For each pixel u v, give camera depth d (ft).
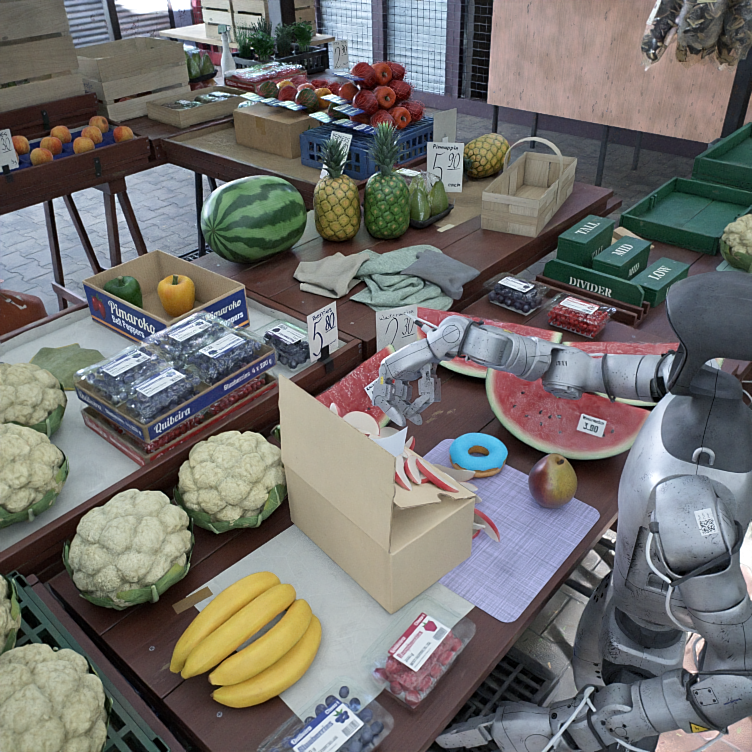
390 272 5.517
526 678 5.813
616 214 14.098
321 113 7.970
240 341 4.297
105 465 3.993
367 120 7.765
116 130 8.608
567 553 3.558
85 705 2.383
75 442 4.165
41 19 8.401
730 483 2.625
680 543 2.504
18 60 8.368
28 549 3.412
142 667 3.108
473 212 6.666
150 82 9.607
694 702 2.683
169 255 5.456
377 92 7.646
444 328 3.543
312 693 2.988
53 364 4.790
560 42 14.160
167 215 14.660
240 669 2.877
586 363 3.562
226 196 5.487
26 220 14.628
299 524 3.710
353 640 3.190
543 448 4.087
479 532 3.680
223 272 5.778
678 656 3.367
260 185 5.609
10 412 3.855
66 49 8.731
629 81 13.612
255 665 2.889
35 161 7.992
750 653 2.567
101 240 13.708
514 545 3.609
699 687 2.671
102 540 3.167
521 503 3.848
